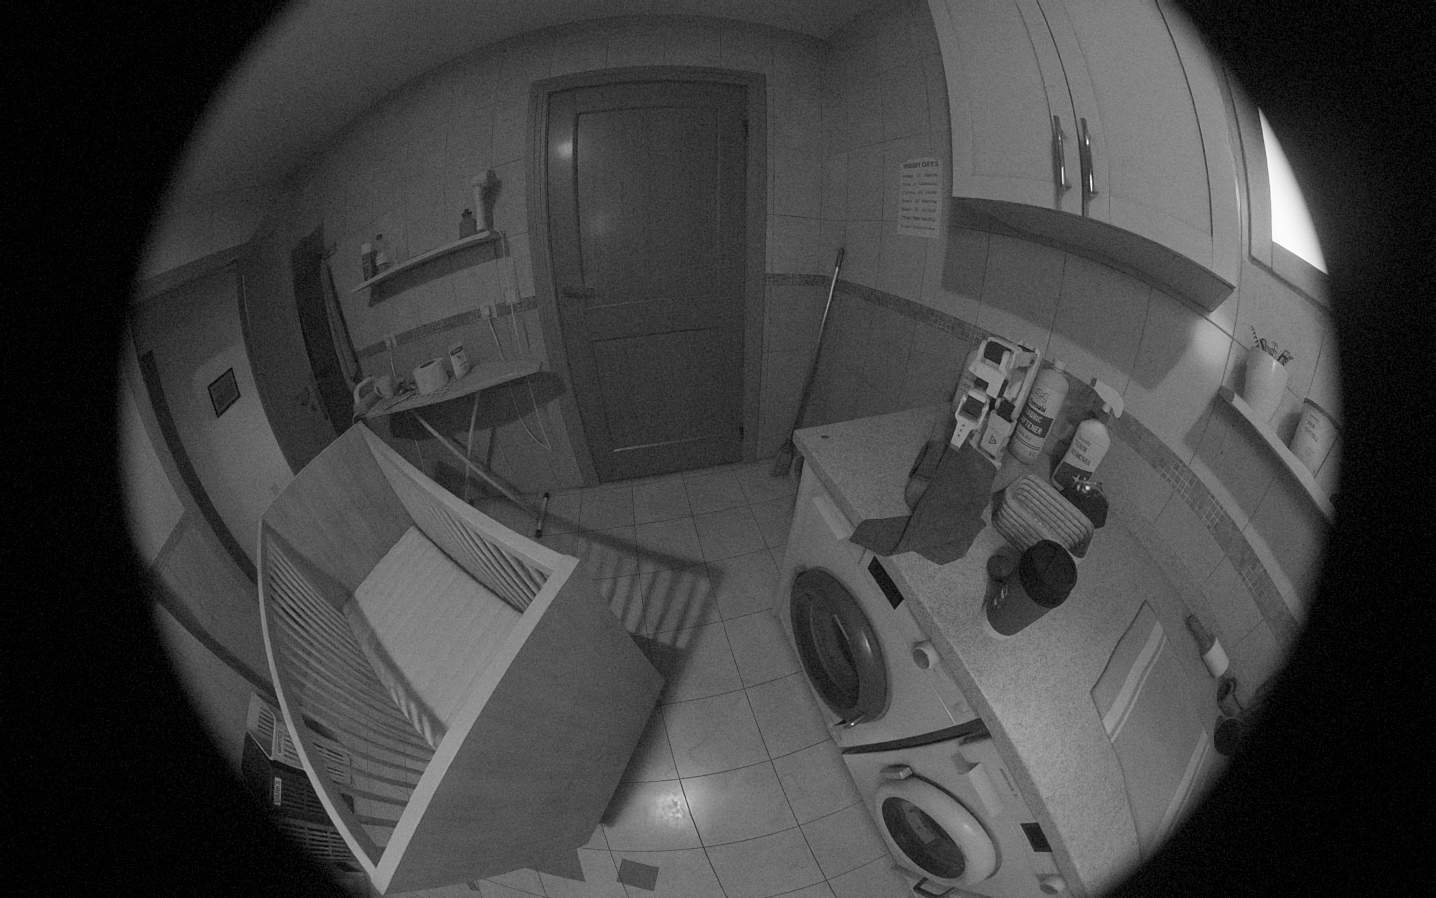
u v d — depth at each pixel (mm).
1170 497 168
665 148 1009
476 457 1449
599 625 407
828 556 669
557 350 1319
